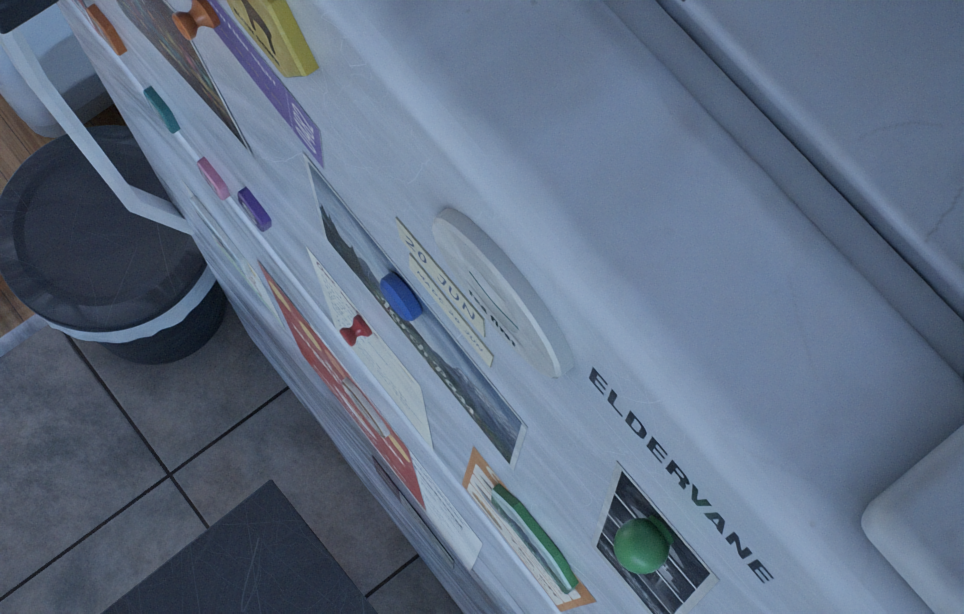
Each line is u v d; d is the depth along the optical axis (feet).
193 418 6.844
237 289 4.951
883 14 1.155
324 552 3.690
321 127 1.550
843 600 1.023
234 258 3.761
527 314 1.192
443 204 1.279
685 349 1.061
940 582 0.948
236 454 6.786
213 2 1.613
